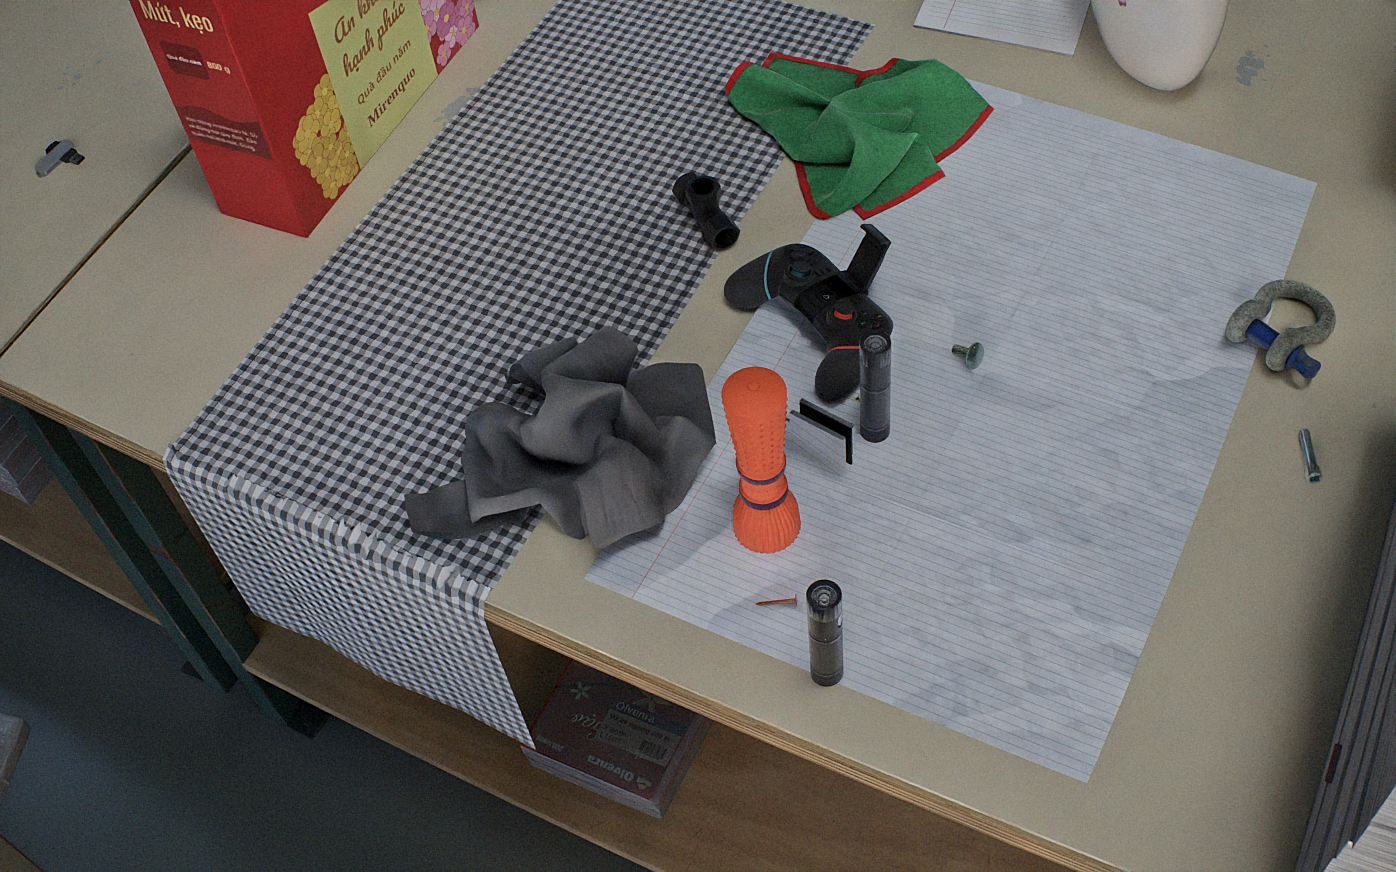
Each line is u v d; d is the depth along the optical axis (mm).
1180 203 1412
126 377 1401
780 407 1094
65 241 1521
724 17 1627
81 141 1614
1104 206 1417
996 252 1394
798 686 1155
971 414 1289
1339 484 1214
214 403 1371
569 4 1664
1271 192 1411
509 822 1918
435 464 1308
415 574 1246
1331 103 1478
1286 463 1231
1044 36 1563
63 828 1957
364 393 1361
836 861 1667
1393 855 820
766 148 1500
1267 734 1093
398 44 1525
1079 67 1535
